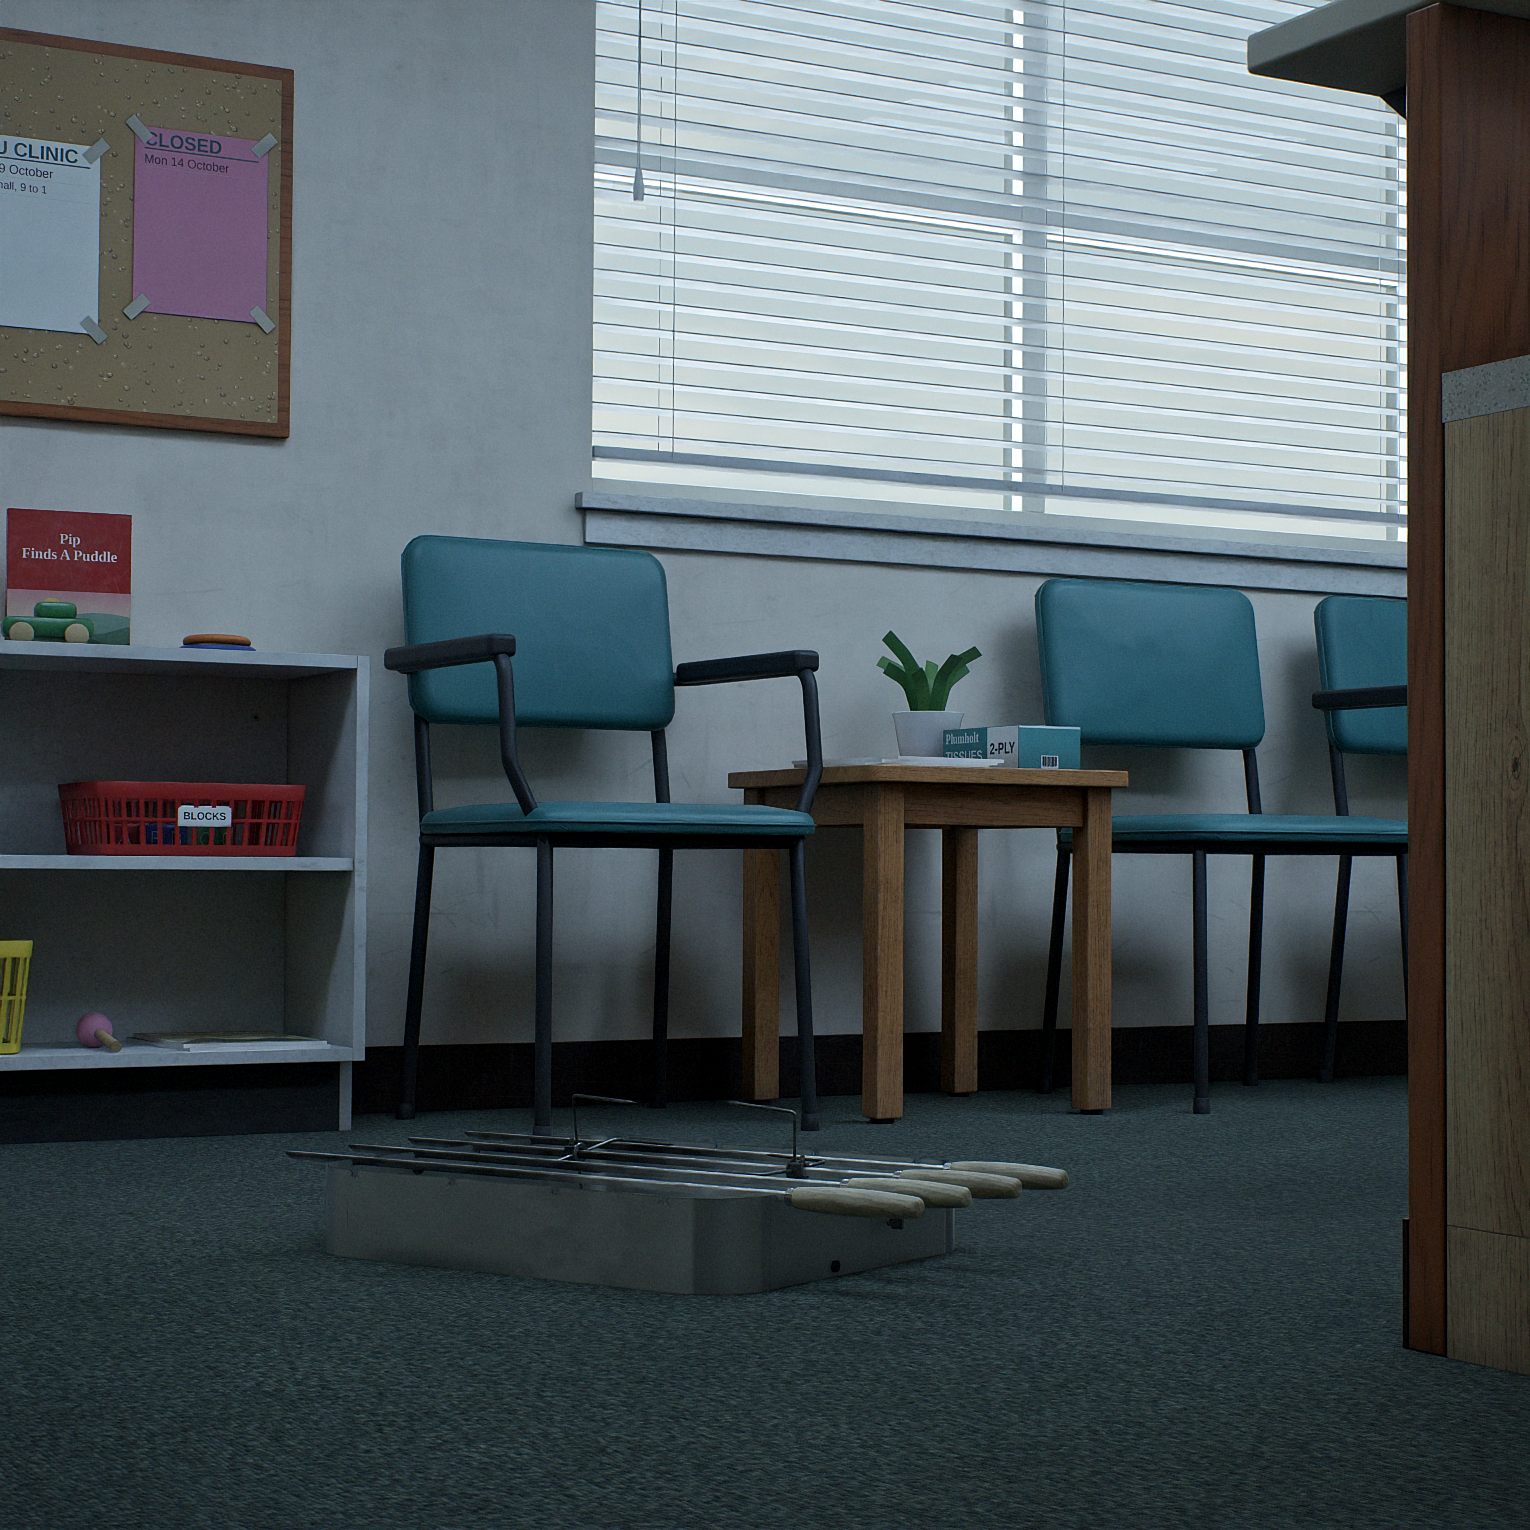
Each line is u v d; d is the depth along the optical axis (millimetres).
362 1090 4245
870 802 4151
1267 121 5195
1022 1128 4072
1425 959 2189
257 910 4167
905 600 4736
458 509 4354
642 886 4486
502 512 4389
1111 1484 1705
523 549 4285
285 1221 2949
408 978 4292
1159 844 4458
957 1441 1831
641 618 4366
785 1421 1894
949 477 4798
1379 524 5286
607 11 4558
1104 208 4970
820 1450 1800
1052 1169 2653
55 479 4057
